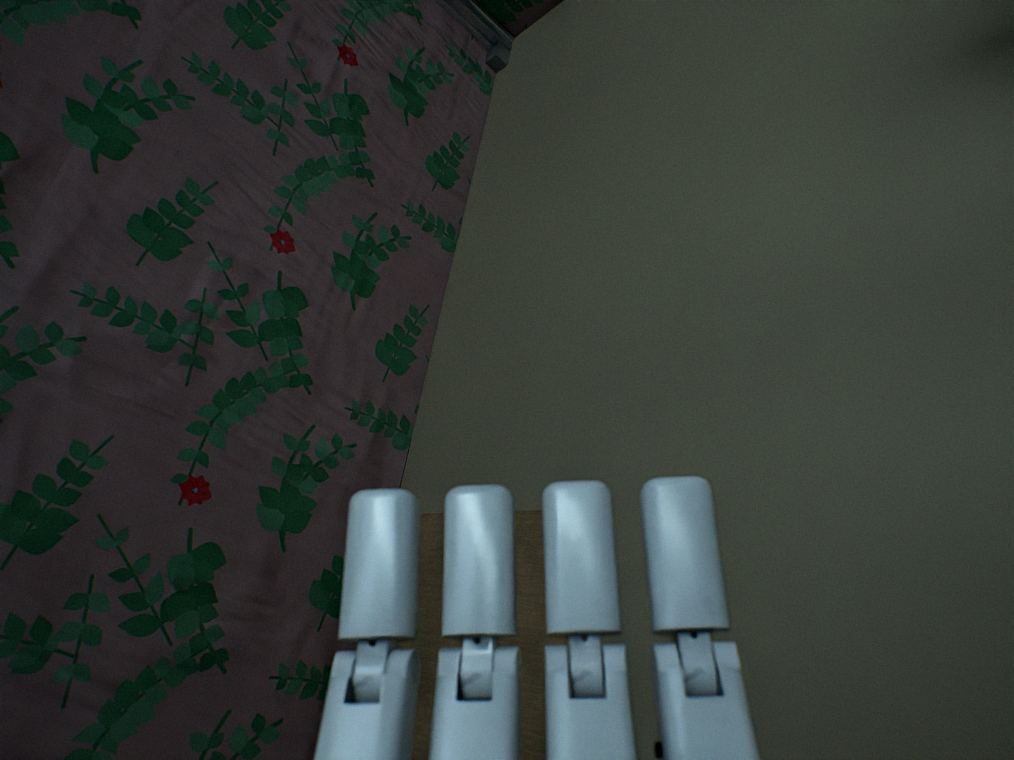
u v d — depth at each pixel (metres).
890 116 0.558
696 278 0.639
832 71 0.620
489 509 0.139
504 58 1.102
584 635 0.132
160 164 0.725
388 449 0.855
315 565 0.763
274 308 0.784
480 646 0.131
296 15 0.876
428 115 1.004
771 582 0.480
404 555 0.138
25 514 0.593
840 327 0.517
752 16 0.727
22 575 0.584
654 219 0.713
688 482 0.138
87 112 0.685
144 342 0.683
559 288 0.782
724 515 0.525
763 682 0.458
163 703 0.639
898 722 0.397
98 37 0.705
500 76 1.110
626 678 0.125
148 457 0.667
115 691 0.615
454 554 0.136
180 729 0.645
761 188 0.626
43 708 0.579
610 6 0.946
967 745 0.371
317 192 0.851
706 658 0.126
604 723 0.119
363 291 0.871
